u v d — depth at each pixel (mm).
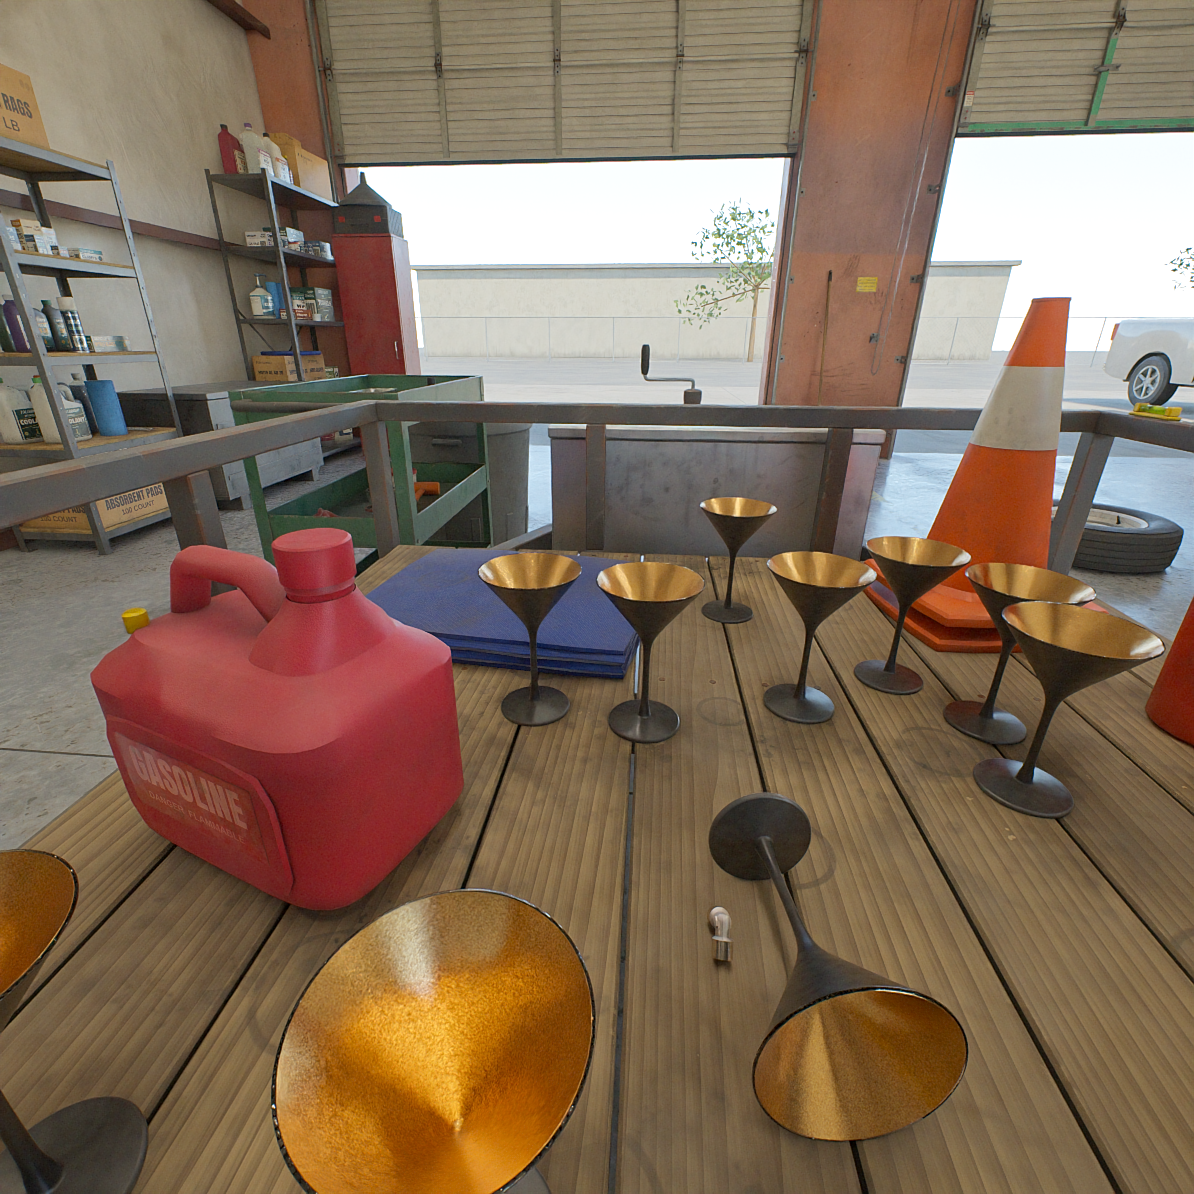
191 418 3421
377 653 469
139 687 456
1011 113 4448
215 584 819
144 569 2761
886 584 1033
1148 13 4167
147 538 3190
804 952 394
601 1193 332
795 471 1320
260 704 419
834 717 753
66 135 3321
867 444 1357
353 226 4768
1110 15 4189
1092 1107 369
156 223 3956
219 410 3473
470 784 637
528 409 1241
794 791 629
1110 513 3048
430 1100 263
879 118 4555
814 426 1200
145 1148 346
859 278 4974
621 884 522
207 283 4419
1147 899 508
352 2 4561
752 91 4535
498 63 4593
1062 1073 387
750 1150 350
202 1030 412
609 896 510
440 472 2360
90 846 557
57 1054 396
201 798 455
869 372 5244
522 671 854
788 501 1347
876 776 651
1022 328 858
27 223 2682
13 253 2456
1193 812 606
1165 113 4363
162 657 465
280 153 4361
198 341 4338
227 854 472
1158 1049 400
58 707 1725
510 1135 223
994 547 907
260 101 4901
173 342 4114
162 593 2501
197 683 444
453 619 901
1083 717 760
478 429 2282
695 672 854
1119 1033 409
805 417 1195
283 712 414
